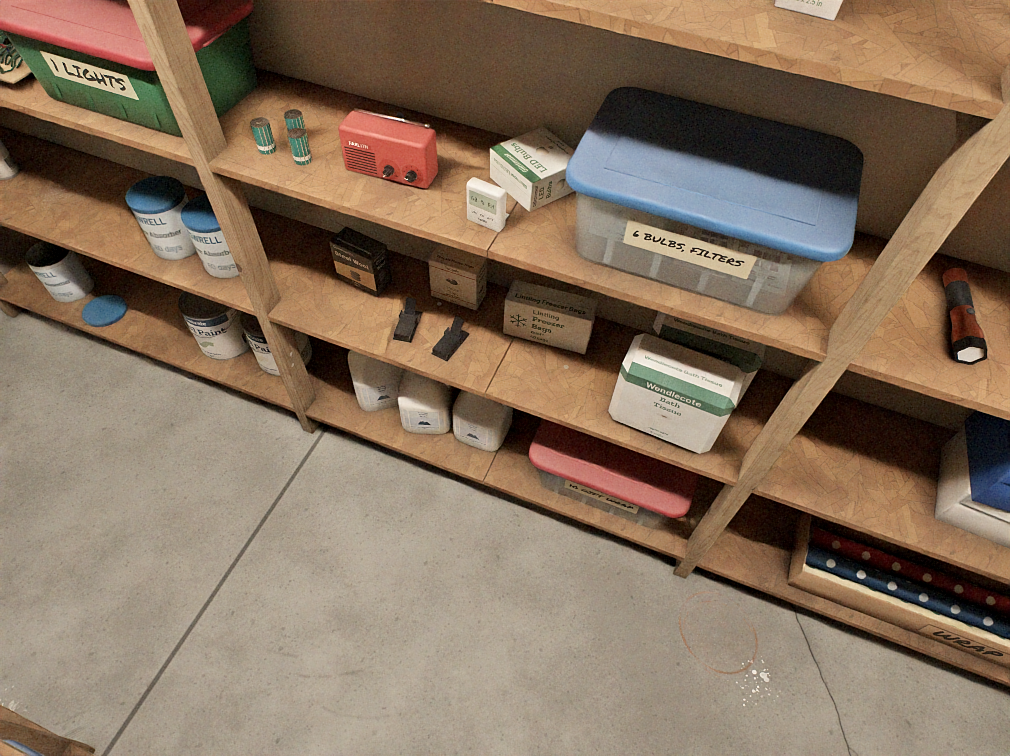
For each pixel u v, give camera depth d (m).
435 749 1.535
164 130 1.271
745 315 1.057
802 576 1.618
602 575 1.798
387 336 1.557
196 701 1.574
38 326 2.231
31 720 1.537
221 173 1.238
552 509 1.787
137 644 1.645
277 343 1.665
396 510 1.887
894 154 1.068
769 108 1.088
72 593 1.712
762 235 0.916
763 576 1.691
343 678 1.618
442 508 1.896
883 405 1.488
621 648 1.686
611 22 0.761
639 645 1.692
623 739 1.563
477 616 1.719
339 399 1.961
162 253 1.661
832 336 1.017
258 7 1.318
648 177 0.974
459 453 1.869
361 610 1.716
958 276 1.085
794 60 0.718
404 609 1.722
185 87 1.122
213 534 1.822
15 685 1.579
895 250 0.857
